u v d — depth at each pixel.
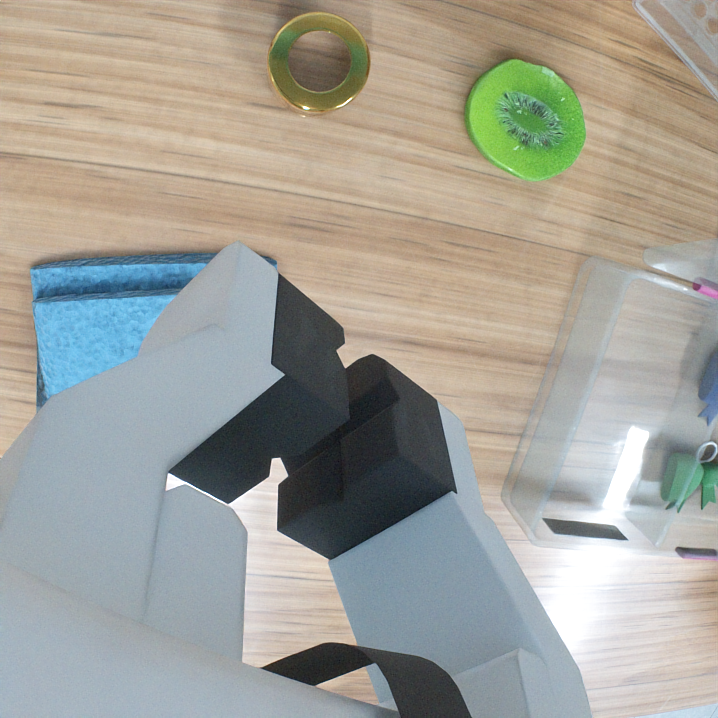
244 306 0.053
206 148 0.205
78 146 0.197
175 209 0.210
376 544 0.067
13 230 0.201
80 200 0.203
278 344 0.054
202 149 0.205
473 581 0.060
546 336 0.250
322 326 0.063
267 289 0.058
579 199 0.234
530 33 0.210
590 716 0.054
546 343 0.251
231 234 0.216
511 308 0.243
